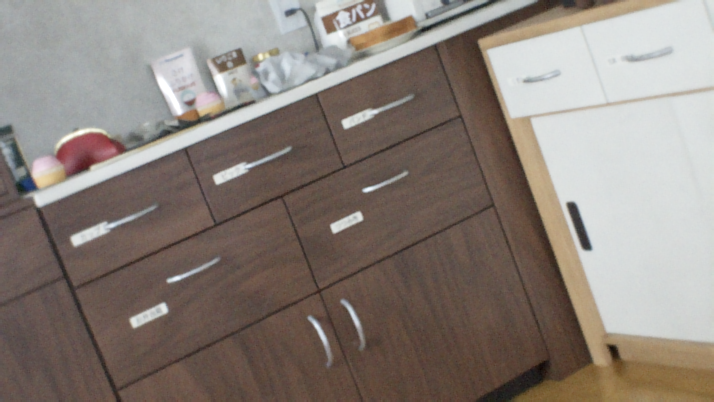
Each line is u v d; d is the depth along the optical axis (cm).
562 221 287.6
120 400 251.0
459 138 285.9
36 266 243.2
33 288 242.8
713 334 259.7
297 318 266.9
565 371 296.5
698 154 240.0
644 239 266.6
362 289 273.8
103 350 248.4
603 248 280.1
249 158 263.3
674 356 277.5
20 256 242.0
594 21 245.4
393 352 276.7
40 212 245.7
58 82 288.4
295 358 266.4
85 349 246.9
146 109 297.3
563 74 261.9
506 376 289.3
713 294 254.8
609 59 247.8
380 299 275.7
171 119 300.0
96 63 292.5
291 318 266.3
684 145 244.8
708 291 255.7
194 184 257.8
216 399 258.4
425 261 280.9
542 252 294.7
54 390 244.0
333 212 271.4
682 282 261.6
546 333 294.5
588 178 274.8
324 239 270.3
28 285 242.4
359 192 274.3
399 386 277.0
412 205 280.0
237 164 262.1
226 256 260.4
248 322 262.0
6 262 240.8
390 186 277.7
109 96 293.5
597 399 276.5
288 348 265.8
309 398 267.5
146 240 253.0
